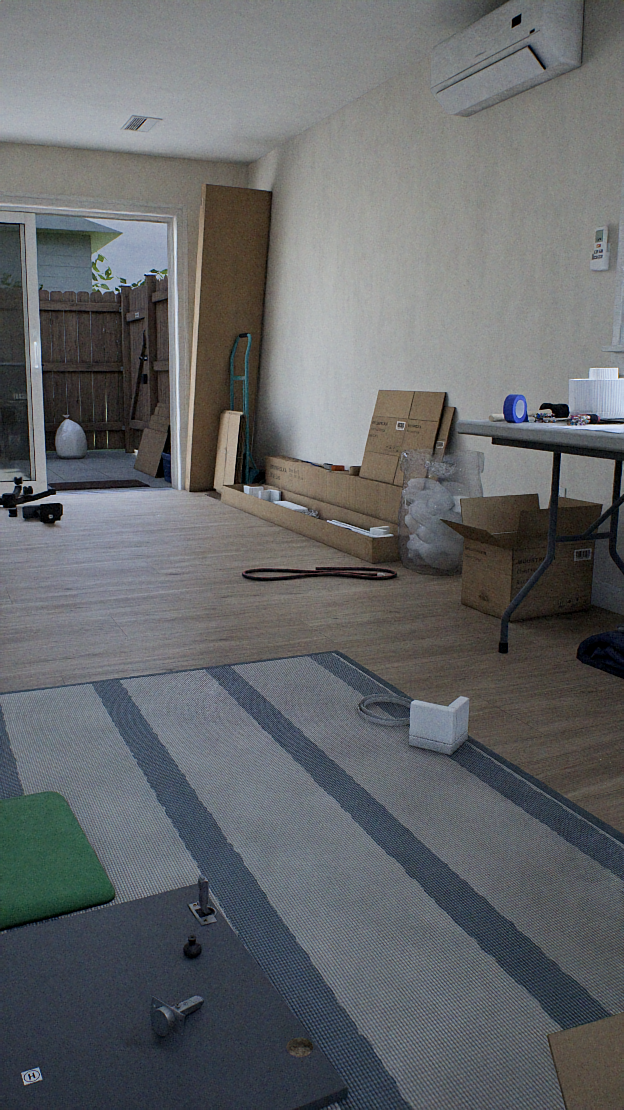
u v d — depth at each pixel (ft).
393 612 10.953
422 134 14.294
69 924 4.544
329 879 5.084
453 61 12.225
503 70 11.399
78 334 32.192
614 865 5.230
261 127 18.230
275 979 4.221
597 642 9.007
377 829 5.656
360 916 4.731
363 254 16.461
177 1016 3.754
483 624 10.446
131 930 4.503
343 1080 3.597
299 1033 3.792
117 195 20.476
